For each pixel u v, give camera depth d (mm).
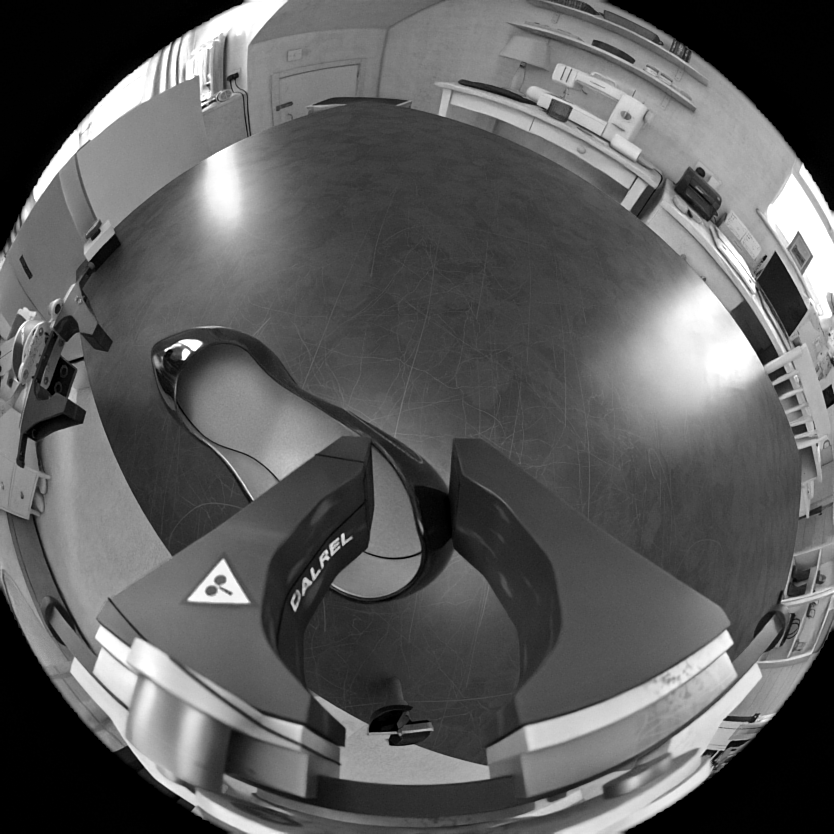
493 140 459
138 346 214
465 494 75
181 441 197
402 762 569
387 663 171
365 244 285
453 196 338
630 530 226
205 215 285
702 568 221
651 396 277
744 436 299
